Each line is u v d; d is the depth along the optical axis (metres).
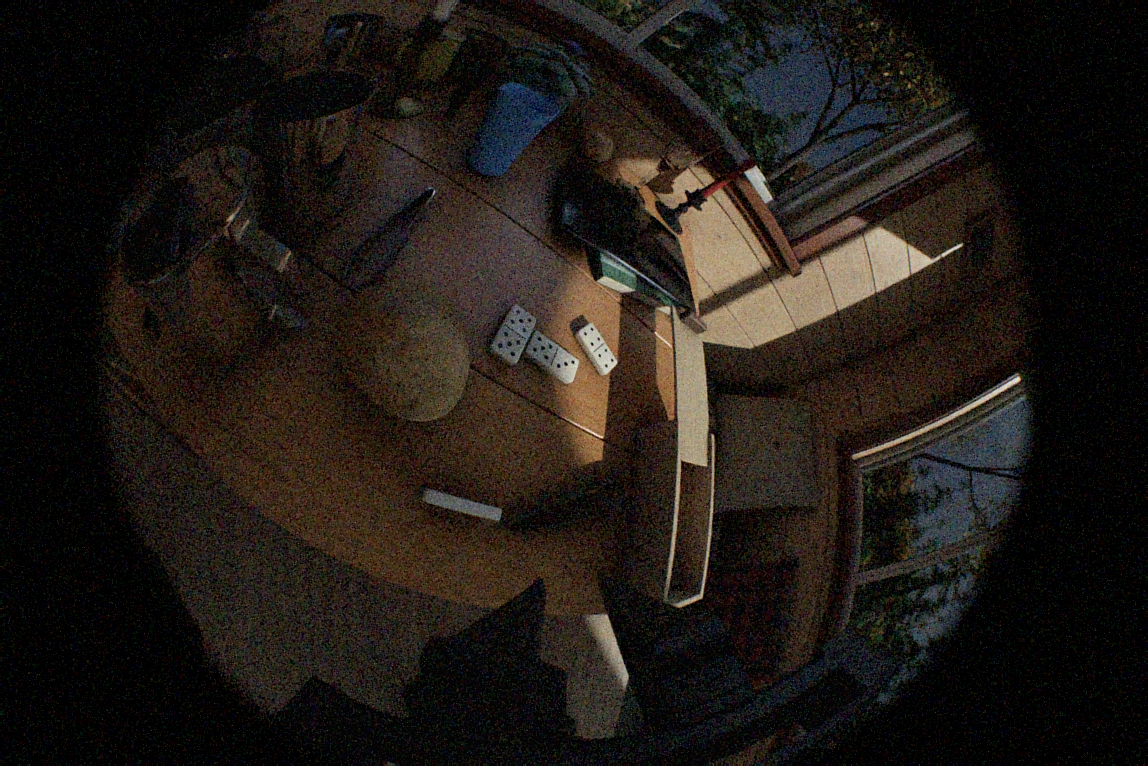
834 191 0.436
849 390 0.725
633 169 0.550
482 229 0.247
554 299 0.272
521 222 0.281
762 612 0.474
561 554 0.191
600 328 0.298
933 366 0.396
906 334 0.532
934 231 0.241
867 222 0.377
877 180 0.310
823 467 0.694
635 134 0.479
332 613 0.123
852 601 0.338
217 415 0.076
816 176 0.459
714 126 0.459
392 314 0.119
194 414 0.061
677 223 0.553
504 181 0.287
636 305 0.354
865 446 0.570
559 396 0.240
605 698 0.215
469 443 0.183
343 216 0.165
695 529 0.239
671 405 0.332
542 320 0.255
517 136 0.223
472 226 0.241
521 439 0.207
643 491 0.241
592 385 0.266
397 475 0.147
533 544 0.182
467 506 0.145
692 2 0.204
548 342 0.241
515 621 0.069
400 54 0.177
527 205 0.296
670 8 0.237
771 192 0.564
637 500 0.241
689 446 0.251
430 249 0.208
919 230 0.282
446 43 0.197
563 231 0.317
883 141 0.242
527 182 0.311
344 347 0.111
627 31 0.321
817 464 0.721
